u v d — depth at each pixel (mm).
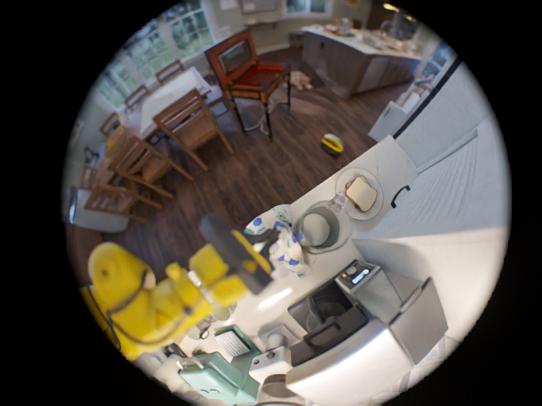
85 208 515
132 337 51
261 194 1489
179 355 313
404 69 1632
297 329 400
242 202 1470
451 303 123
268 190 1499
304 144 1640
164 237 1369
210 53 638
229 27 1391
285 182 1519
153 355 293
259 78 1122
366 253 424
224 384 145
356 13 1724
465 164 198
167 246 1342
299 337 390
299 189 1497
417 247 193
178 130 931
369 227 494
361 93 1953
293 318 414
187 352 341
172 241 1359
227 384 150
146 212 1451
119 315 59
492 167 79
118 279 78
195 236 1379
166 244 1348
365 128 1721
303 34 2078
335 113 1786
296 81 1937
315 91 1927
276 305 429
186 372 140
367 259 442
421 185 403
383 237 296
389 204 515
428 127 394
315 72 1922
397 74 1731
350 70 1412
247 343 365
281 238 315
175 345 332
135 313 74
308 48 1585
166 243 1351
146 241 1349
